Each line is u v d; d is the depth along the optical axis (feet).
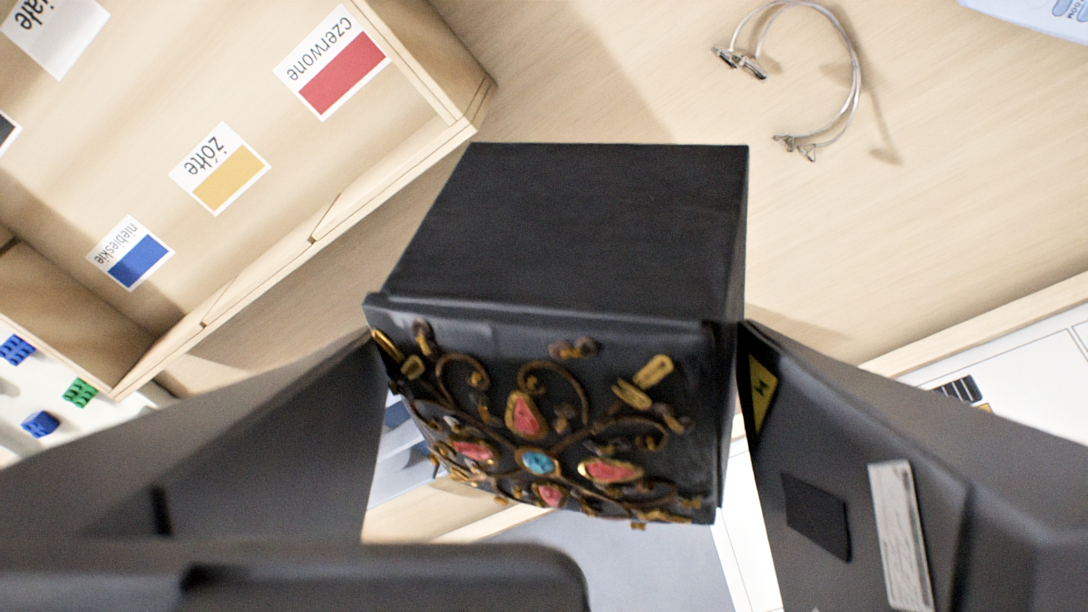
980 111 0.965
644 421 0.354
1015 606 0.189
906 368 1.184
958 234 1.085
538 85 1.007
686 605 1.322
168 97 1.062
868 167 1.033
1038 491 0.198
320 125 1.065
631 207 0.399
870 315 1.198
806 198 1.074
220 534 0.238
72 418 1.597
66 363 1.247
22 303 1.219
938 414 0.260
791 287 1.179
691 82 0.982
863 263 1.136
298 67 1.010
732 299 0.377
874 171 1.035
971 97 0.954
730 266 0.353
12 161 1.165
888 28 0.911
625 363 0.337
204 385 1.492
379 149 1.080
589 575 1.465
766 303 1.205
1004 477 0.207
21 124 1.118
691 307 0.336
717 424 0.390
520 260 0.383
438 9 0.956
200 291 1.303
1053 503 0.191
